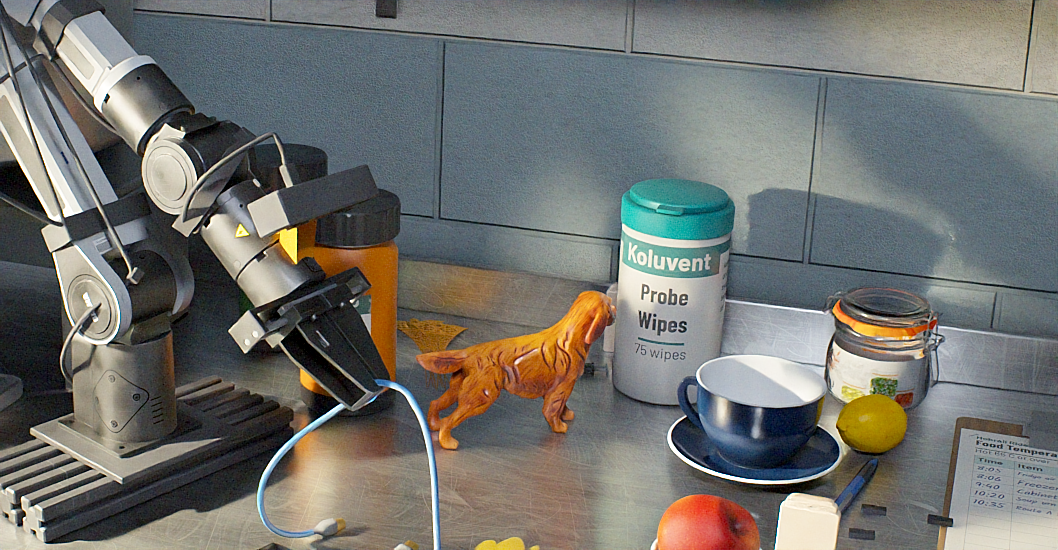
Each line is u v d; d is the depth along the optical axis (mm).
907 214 1484
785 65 1482
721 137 1519
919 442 1360
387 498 1228
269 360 1498
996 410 1433
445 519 1197
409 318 1626
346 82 1621
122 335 1183
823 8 1456
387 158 1630
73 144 1219
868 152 1480
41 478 1165
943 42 1431
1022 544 1164
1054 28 1397
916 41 1438
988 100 1433
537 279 1597
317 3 1607
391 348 1384
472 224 1622
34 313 1593
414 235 1645
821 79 1475
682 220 1369
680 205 1374
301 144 1544
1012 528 1190
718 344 1434
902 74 1450
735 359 1340
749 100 1501
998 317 1484
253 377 1456
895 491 1264
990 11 1410
